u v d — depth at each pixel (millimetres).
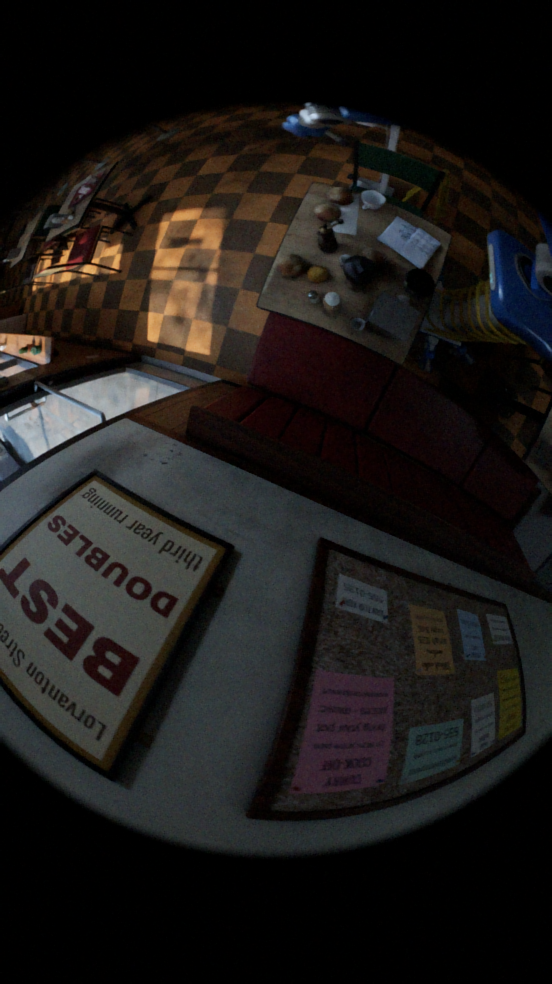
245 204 889
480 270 724
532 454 675
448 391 1297
